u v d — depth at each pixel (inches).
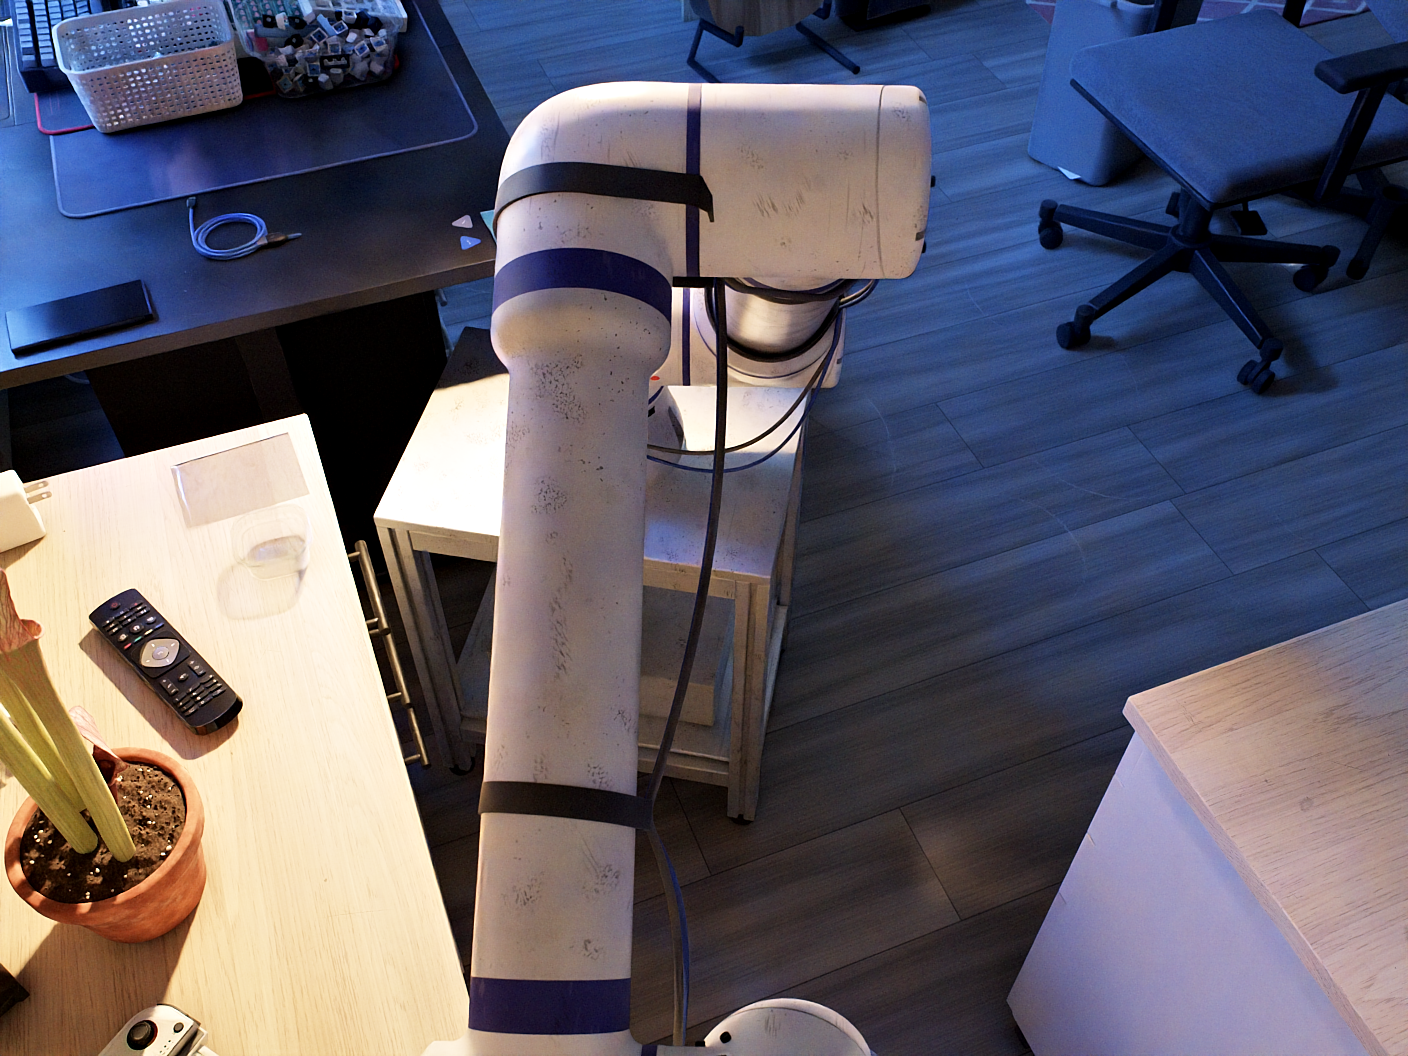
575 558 28.30
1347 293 106.93
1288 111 90.66
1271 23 98.72
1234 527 90.12
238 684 46.50
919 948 70.18
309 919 40.69
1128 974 53.16
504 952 26.17
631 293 29.99
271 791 43.66
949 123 123.79
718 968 69.44
